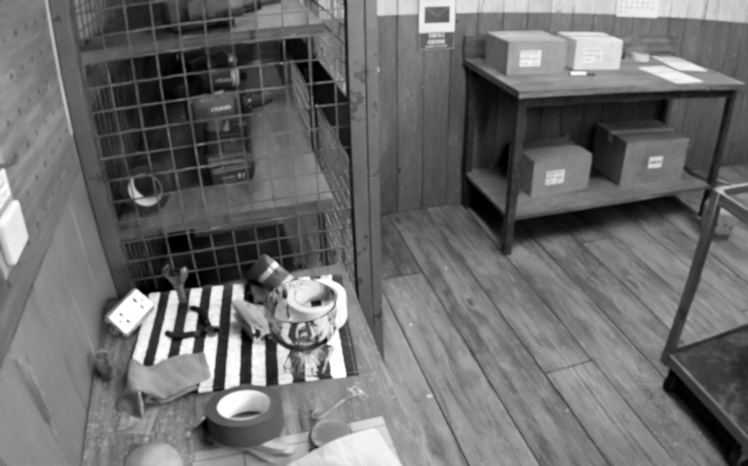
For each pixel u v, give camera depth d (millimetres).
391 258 2827
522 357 2220
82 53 965
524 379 2113
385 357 2215
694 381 1819
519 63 2595
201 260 1594
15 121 636
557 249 2917
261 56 2564
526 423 1924
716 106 3627
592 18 3006
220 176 1333
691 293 1803
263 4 1106
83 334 902
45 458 621
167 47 1020
